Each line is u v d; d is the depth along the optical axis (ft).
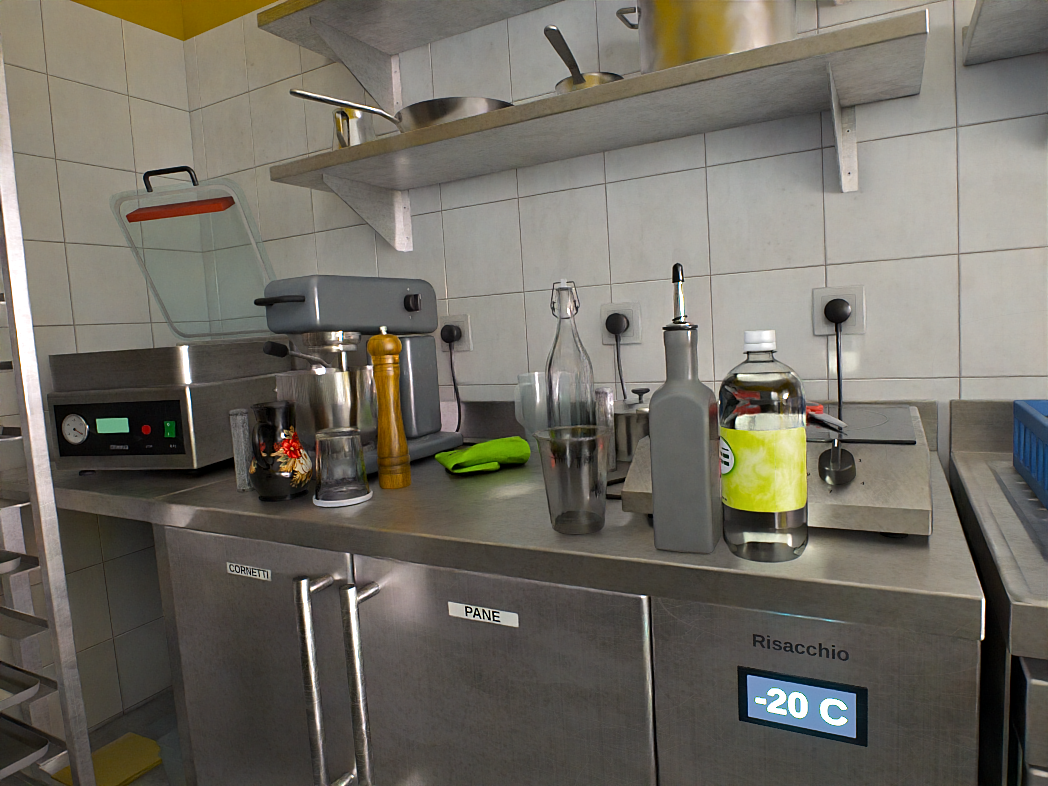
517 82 4.595
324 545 2.971
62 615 3.465
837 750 2.093
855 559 2.125
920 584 1.899
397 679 2.940
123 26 5.667
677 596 2.208
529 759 2.647
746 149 3.939
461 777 2.827
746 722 2.225
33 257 5.056
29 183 5.031
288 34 4.581
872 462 2.381
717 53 3.129
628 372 4.443
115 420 4.229
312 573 3.123
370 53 4.854
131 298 5.733
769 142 3.874
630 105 3.430
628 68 4.219
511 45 4.586
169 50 6.043
